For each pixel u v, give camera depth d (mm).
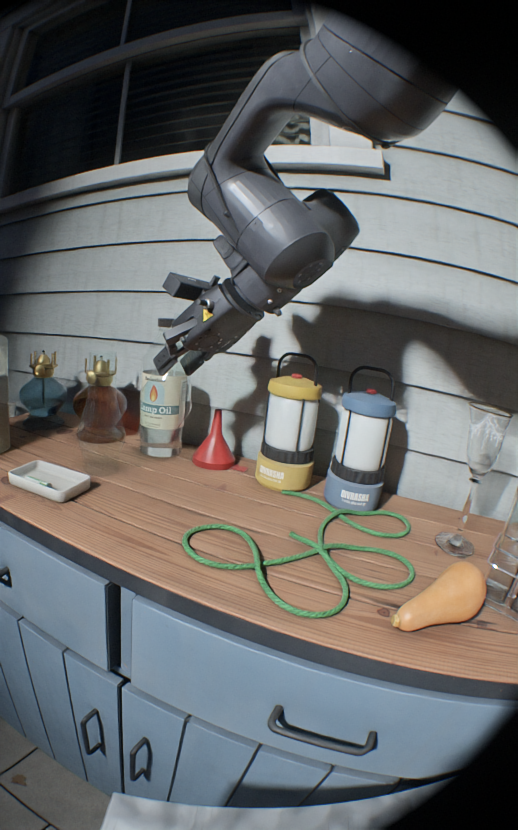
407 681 284
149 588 433
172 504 617
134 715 511
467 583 306
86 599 493
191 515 580
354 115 195
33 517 541
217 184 374
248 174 366
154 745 509
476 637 293
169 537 521
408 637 320
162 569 451
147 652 455
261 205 364
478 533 510
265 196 363
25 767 829
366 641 326
